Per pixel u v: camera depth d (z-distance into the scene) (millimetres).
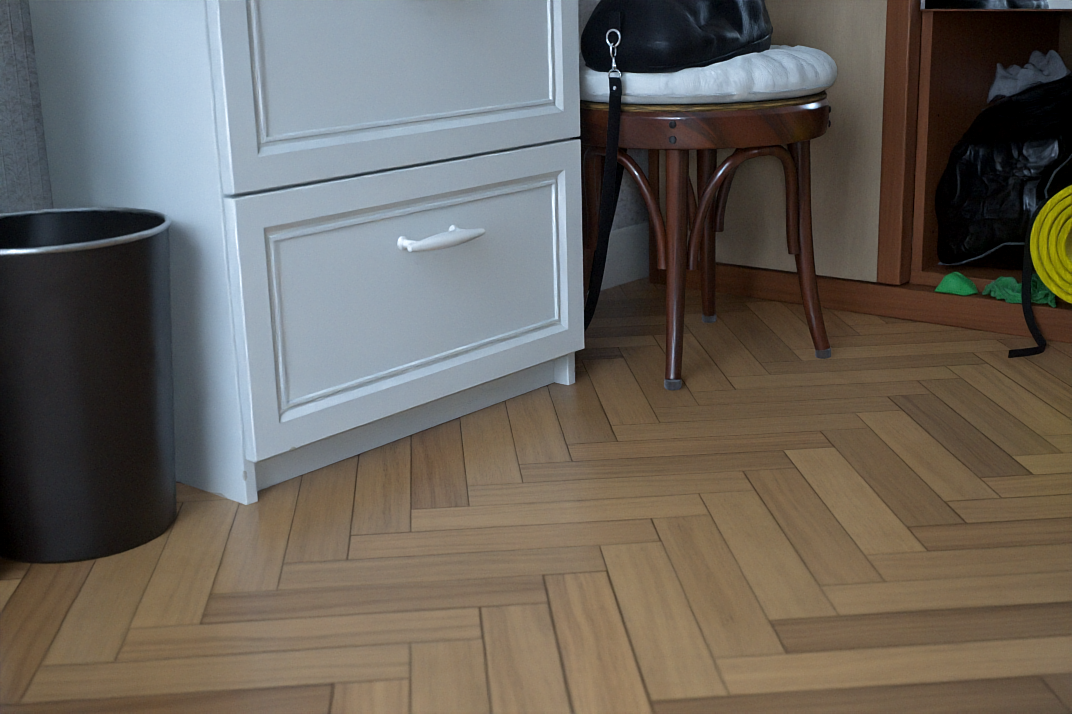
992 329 2201
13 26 1647
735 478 1609
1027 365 2020
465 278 1773
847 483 1584
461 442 1761
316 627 1271
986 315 2202
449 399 1841
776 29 2331
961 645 1202
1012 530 1440
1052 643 1201
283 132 1516
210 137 1469
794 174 1978
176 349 1594
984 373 1987
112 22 1537
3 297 1334
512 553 1420
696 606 1290
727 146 1871
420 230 1699
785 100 1893
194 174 1500
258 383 1532
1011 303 2172
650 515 1508
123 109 1559
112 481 1421
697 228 1932
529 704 1127
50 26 1616
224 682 1177
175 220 1541
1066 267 2047
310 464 1670
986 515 1481
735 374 2018
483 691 1149
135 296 1395
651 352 2147
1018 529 1442
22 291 1333
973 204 2221
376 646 1232
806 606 1284
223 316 1522
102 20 1548
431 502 1564
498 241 1810
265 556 1431
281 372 1561
